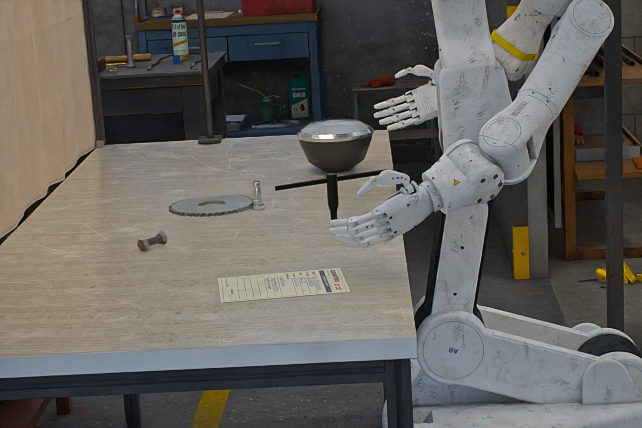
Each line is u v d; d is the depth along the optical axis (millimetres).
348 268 2390
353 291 2252
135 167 3402
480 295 4940
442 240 2849
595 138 5843
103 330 2127
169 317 2173
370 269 2375
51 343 2079
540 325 3019
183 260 2507
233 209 2855
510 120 2351
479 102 2743
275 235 2649
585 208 6123
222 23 6783
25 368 2034
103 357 2027
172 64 5225
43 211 2976
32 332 2138
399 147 7339
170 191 3101
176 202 2962
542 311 4717
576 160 5404
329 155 3139
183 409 4016
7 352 2050
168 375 2042
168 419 3946
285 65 7267
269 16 6764
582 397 2860
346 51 7234
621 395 2850
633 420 2811
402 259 2426
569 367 2866
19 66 3004
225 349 2020
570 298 4842
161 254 2559
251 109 7331
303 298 2230
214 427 3864
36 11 3177
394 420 2050
